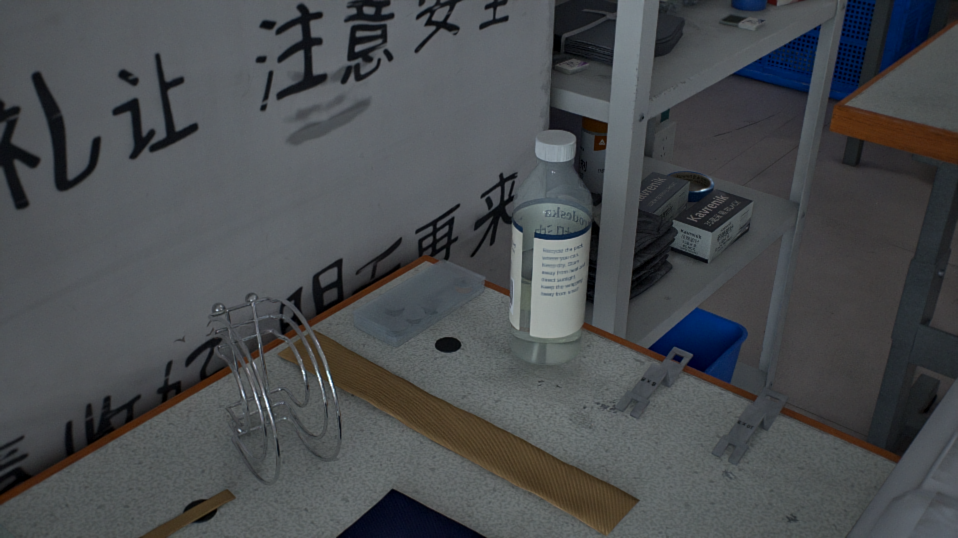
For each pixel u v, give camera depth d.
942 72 1.603
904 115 1.447
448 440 0.825
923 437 0.359
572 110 1.299
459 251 1.179
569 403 0.873
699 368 2.011
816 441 0.834
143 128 0.788
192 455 0.811
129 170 0.791
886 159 3.172
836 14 1.668
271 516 0.754
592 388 0.892
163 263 0.847
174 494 0.772
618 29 1.205
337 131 0.957
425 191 1.092
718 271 1.661
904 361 1.788
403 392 0.880
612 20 1.473
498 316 0.989
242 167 0.880
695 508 0.766
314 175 0.952
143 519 0.750
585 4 1.540
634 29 1.191
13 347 0.762
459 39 1.052
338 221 0.999
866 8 3.416
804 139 1.823
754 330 2.345
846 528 0.750
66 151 0.741
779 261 1.953
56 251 0.764
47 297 0.771
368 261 1.055
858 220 2.819
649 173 1.979
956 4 4.654
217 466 0.800
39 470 0.818
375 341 0.950
